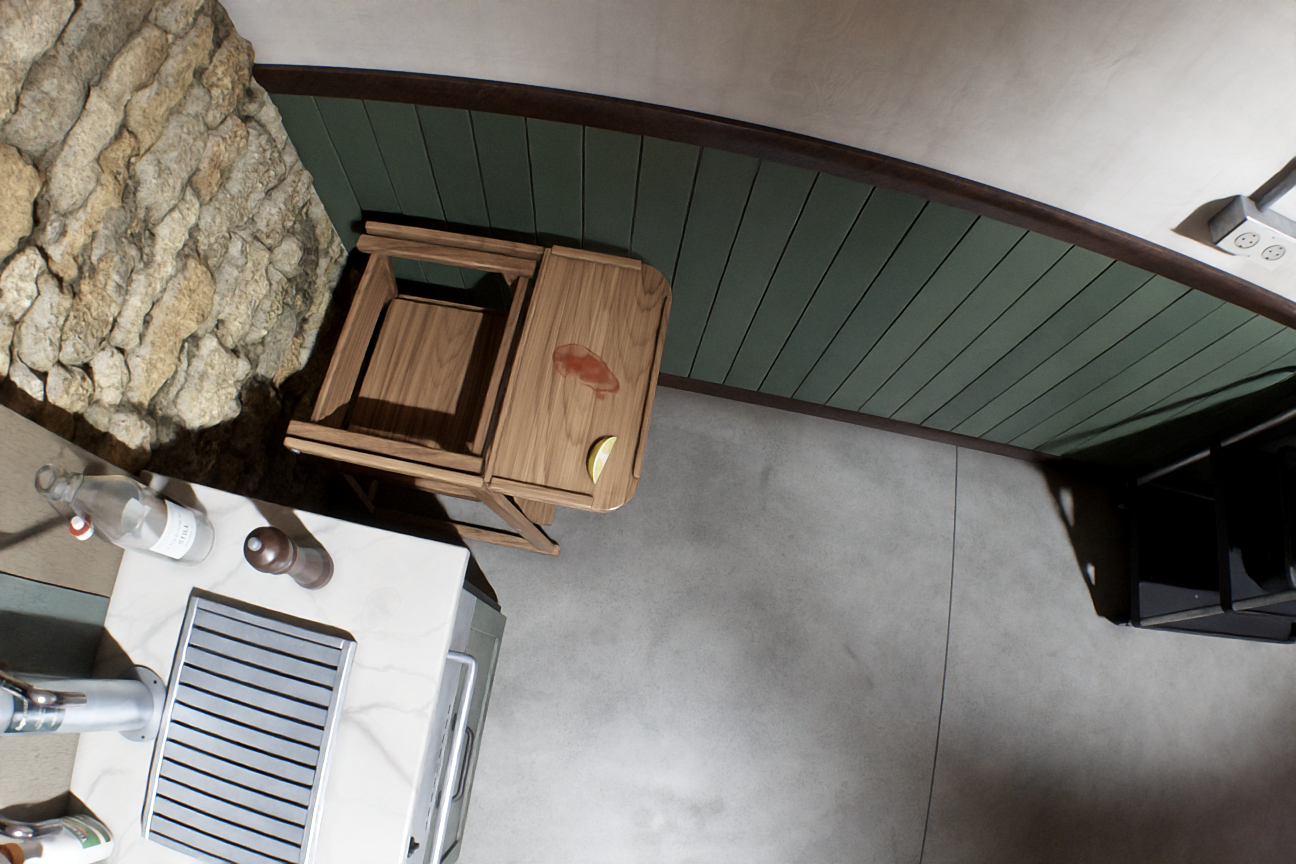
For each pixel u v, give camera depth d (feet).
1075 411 5.345
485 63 3.175
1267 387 4.235
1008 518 6.270
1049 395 5.190
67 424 2.503
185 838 2.338
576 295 3.976
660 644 5.692
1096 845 5.257
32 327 2.227
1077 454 6.135
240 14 2.928
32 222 2.033
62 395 2.417
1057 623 5.957
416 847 2.702
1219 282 3.360
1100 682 5.786
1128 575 6.162
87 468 2.448
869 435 6.442
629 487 3.629
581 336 3.892
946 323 4.583
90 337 2.576
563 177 3.911
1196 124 2.503
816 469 6.292
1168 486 5.934
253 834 2.383
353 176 4.156
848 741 5.514
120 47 2.276
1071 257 3.608
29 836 1.303
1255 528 4.633
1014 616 5.957
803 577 5.958
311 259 4.593
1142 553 5.727
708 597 5.848
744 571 5.942
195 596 2.745
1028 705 5.686
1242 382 4.267
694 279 4.712
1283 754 5.582
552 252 4.030
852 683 5.680
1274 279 3.227
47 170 2.123
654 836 5.169
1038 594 6.040
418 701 2.697
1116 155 2.850
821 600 5.902
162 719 2.484
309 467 5.182
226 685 2.573
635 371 3.845
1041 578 6.094
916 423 6.228
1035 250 3.643
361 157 3.961
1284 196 2.659
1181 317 3.803
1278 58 2.016
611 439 3.672
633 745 5.405
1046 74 2.561
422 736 2.651
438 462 3.650
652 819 5.215
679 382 6.306
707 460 6.246
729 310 5.014
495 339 4.604
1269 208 2.771
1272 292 3.326
